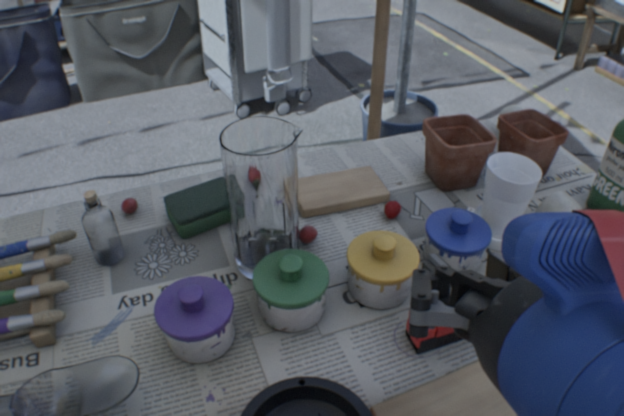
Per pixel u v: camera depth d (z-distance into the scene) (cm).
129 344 49.6
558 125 71.7
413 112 188.1
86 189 190.3
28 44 221.2
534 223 19.5
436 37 338.5
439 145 67.1
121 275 57.5
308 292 49.0
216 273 58.2
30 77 231.3
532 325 21.0
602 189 65.1
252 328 51.9
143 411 43.5
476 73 287.8
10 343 48.6
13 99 234.4
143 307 53.7
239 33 210.6
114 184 193.1
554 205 60.6
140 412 43.4
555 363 18.4
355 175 71.9
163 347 49.5
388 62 296.6
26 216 66.0
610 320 18.4
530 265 19.4
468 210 65.5
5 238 62.1
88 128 230.4
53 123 235.4
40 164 205.1
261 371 47.7
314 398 41.3
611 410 14.8
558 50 310.2
